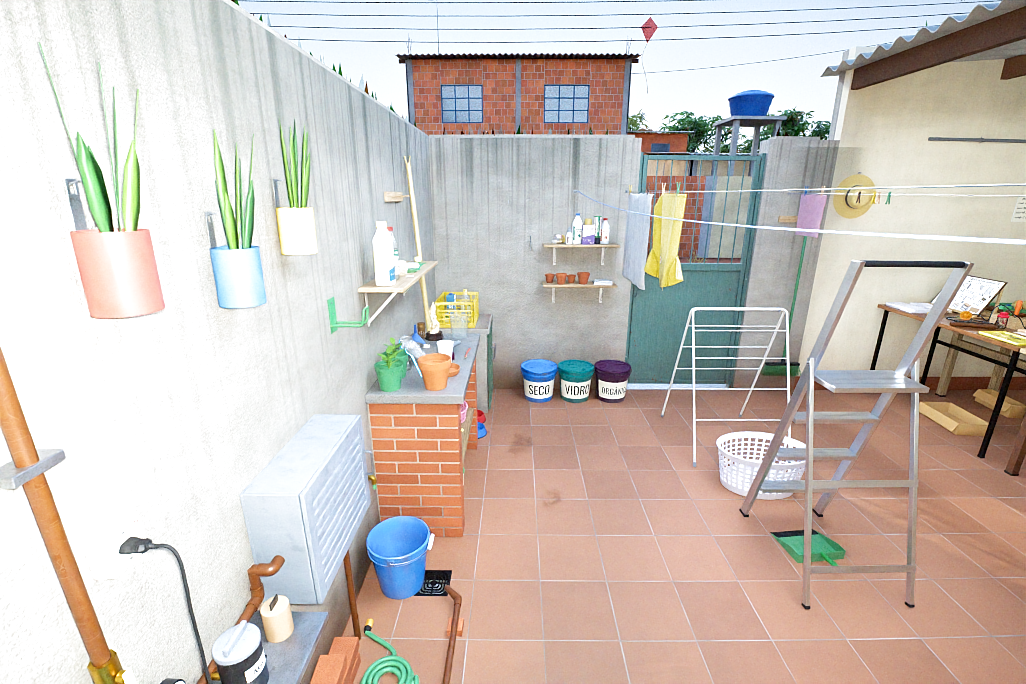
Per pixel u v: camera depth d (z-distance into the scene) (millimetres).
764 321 3970
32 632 635
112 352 775
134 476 820
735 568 2142
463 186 3667
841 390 1814
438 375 2101
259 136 1222
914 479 1904
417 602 1964
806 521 1918
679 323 4032
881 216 3696
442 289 3918
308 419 1527
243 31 1139
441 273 3877
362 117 2039
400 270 2286
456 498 2273
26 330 632
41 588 650
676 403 3882
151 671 852
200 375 998
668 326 4042
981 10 2326
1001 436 3312
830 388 1837
